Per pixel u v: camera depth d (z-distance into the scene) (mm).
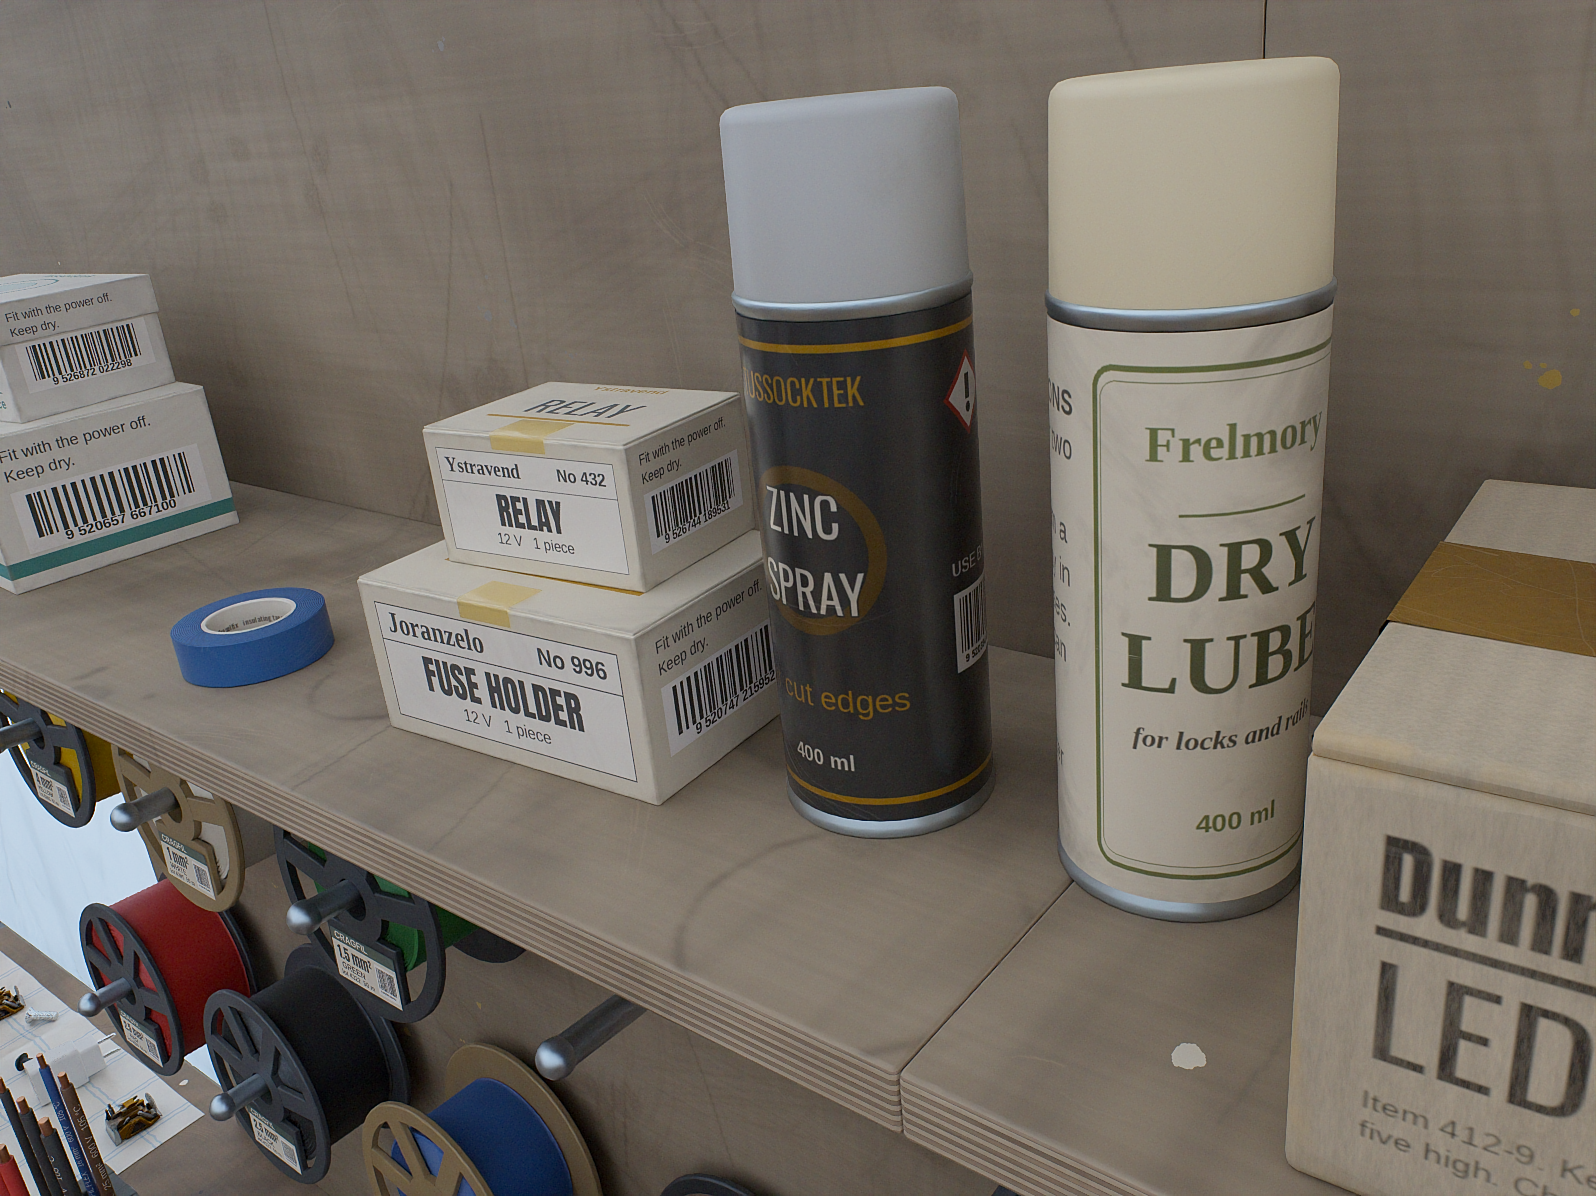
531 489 431
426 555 476
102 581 670
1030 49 411
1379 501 394
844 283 324
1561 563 280
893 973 328
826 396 336
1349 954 234
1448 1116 234
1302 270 279
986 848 375
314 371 731
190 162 734
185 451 712
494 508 444
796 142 314
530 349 610
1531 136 337
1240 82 261
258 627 537
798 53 464
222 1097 920
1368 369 382
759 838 391
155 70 723
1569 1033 216
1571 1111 220
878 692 366
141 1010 1061
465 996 891
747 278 339
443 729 465
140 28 718
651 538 420
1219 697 311
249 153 695
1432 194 356
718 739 435
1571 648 244
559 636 410
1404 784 217
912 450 342
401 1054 947
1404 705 229
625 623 399
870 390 334
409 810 425
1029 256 436
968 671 376
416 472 704
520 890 377
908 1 431
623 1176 842
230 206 725
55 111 809
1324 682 425
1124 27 391
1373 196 365
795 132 314
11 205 892
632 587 423
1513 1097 226
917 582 356
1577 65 326
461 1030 913
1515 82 335
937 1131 294
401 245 643
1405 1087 237
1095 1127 276
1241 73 262
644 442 411
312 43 630
